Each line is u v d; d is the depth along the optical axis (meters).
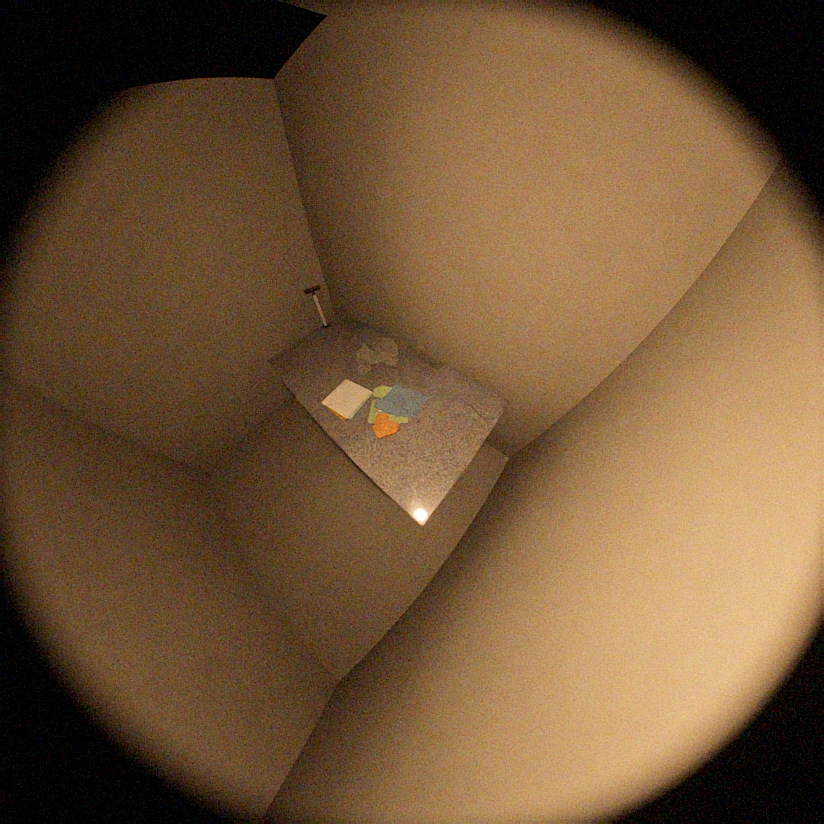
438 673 0.295
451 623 0.468
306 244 1.108
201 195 0.425
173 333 0.716
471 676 0.229
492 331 0.858
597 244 0.359
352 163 0.536
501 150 0.304
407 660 0.438
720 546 0.073
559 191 0.317
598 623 0.149
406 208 0.626
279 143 0.490
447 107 0.247
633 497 0.246
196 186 0.376
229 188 0.505
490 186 0.411
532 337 0.741
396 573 1.048
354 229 0.860
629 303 0.400
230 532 1.076
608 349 0.542
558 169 0.272
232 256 0.776
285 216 0.858
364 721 0.239
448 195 0.504
